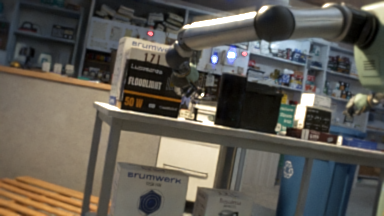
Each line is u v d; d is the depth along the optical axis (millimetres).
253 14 1107
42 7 5110
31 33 5023
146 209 1701
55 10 5190
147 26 5675
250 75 6169
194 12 5942
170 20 5834
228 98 1590
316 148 1659
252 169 5456
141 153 3433
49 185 2973
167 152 2895
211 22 1194
